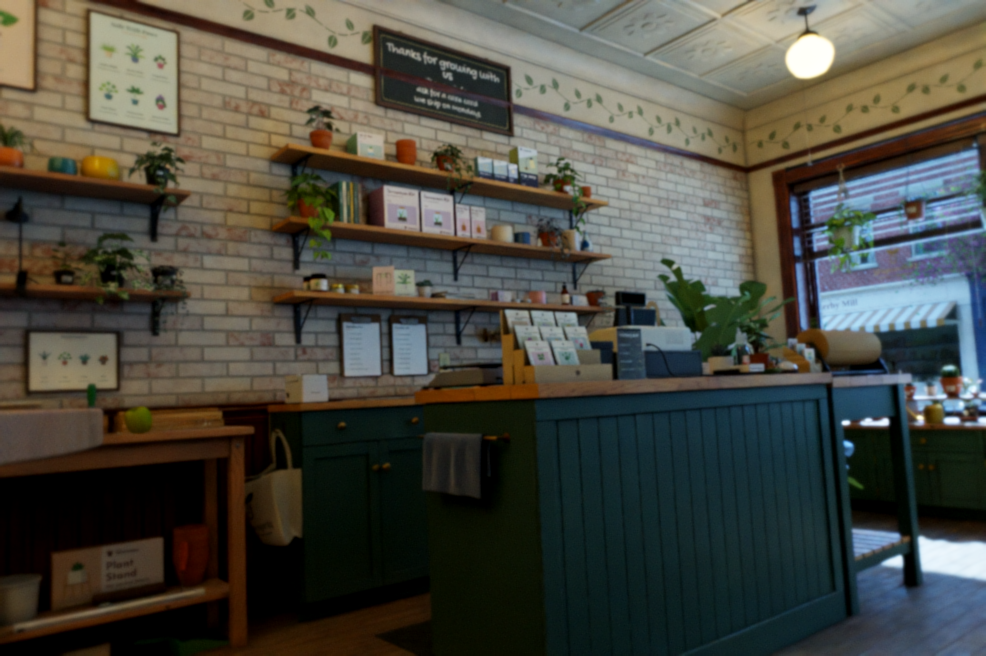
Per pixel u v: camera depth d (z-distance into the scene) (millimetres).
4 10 2857
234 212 3350
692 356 2574
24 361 2783
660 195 5307
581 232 4354
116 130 3071
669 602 2140
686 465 2253
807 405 2729
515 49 4529
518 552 1929
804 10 4315
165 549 3010
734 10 4312
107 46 3077
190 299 3189
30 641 2689
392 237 3700
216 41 3378
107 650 2545
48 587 2748
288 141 3548
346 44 3808
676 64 5021
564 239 4484
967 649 2371
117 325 2996
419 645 2649
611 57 4867
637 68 5053
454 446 2057
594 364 2047
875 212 5391
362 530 3178
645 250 5141
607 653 1965
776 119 5837
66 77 2977
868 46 4878
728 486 2375
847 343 2976
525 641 1900
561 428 1945
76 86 2994
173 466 3062
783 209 5765
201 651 2717
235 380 3271
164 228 3149
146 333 3061
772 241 5854
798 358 2786
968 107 4773
